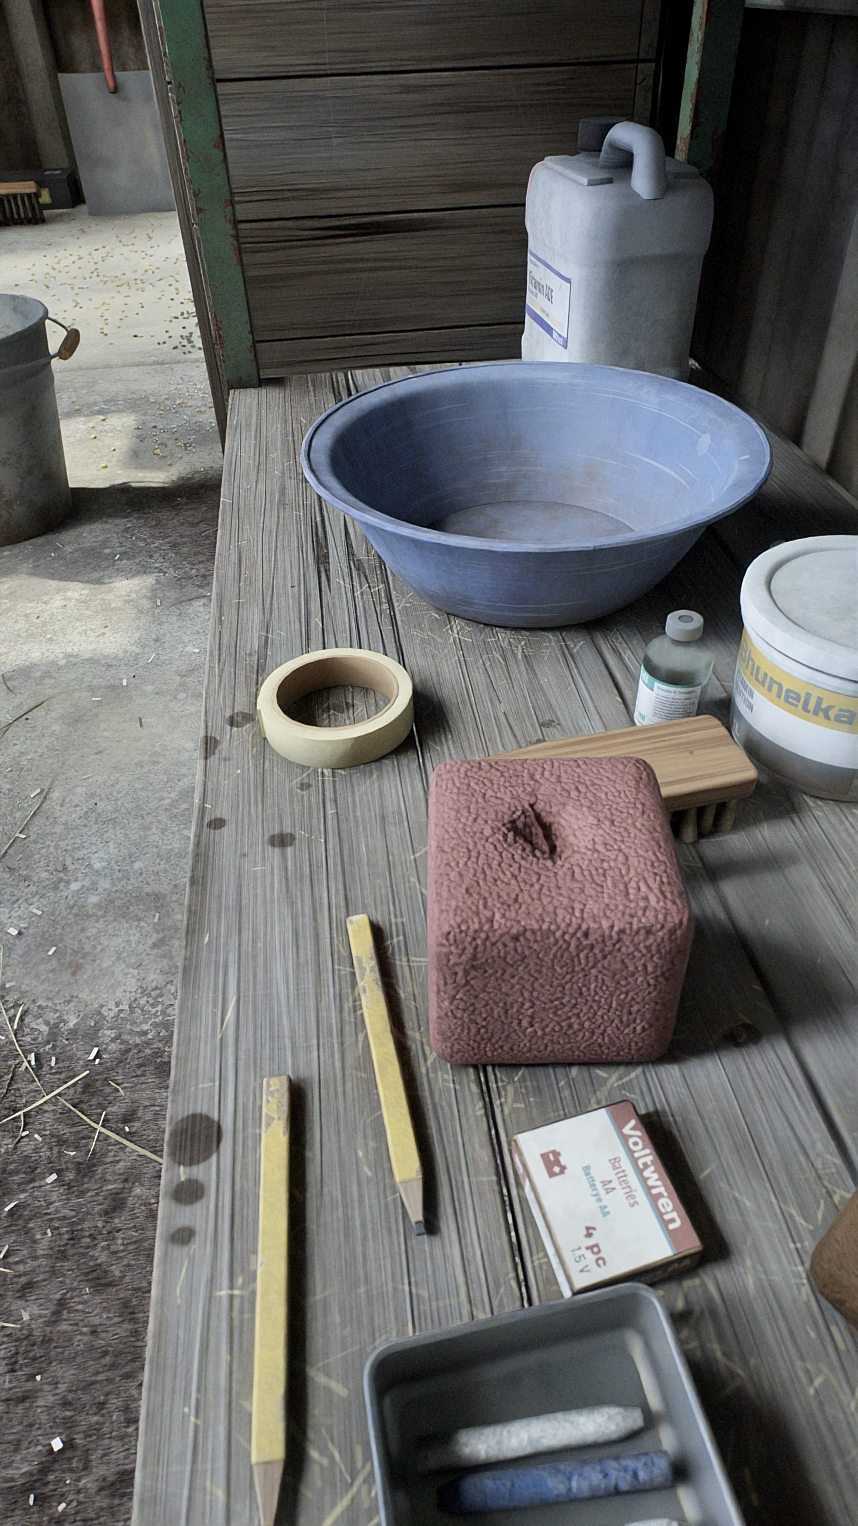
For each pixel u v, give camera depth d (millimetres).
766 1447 300
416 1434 302
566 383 790
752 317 1371
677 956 350
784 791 535
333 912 475
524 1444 292
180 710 942
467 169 1140
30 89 2968
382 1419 302
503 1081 401
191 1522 290
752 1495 291
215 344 1242
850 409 1151
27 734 919
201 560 1177
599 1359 317
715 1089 395
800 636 472
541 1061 396
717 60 929
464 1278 341
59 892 759
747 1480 294
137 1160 584
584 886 353
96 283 2257
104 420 1561
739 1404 309
